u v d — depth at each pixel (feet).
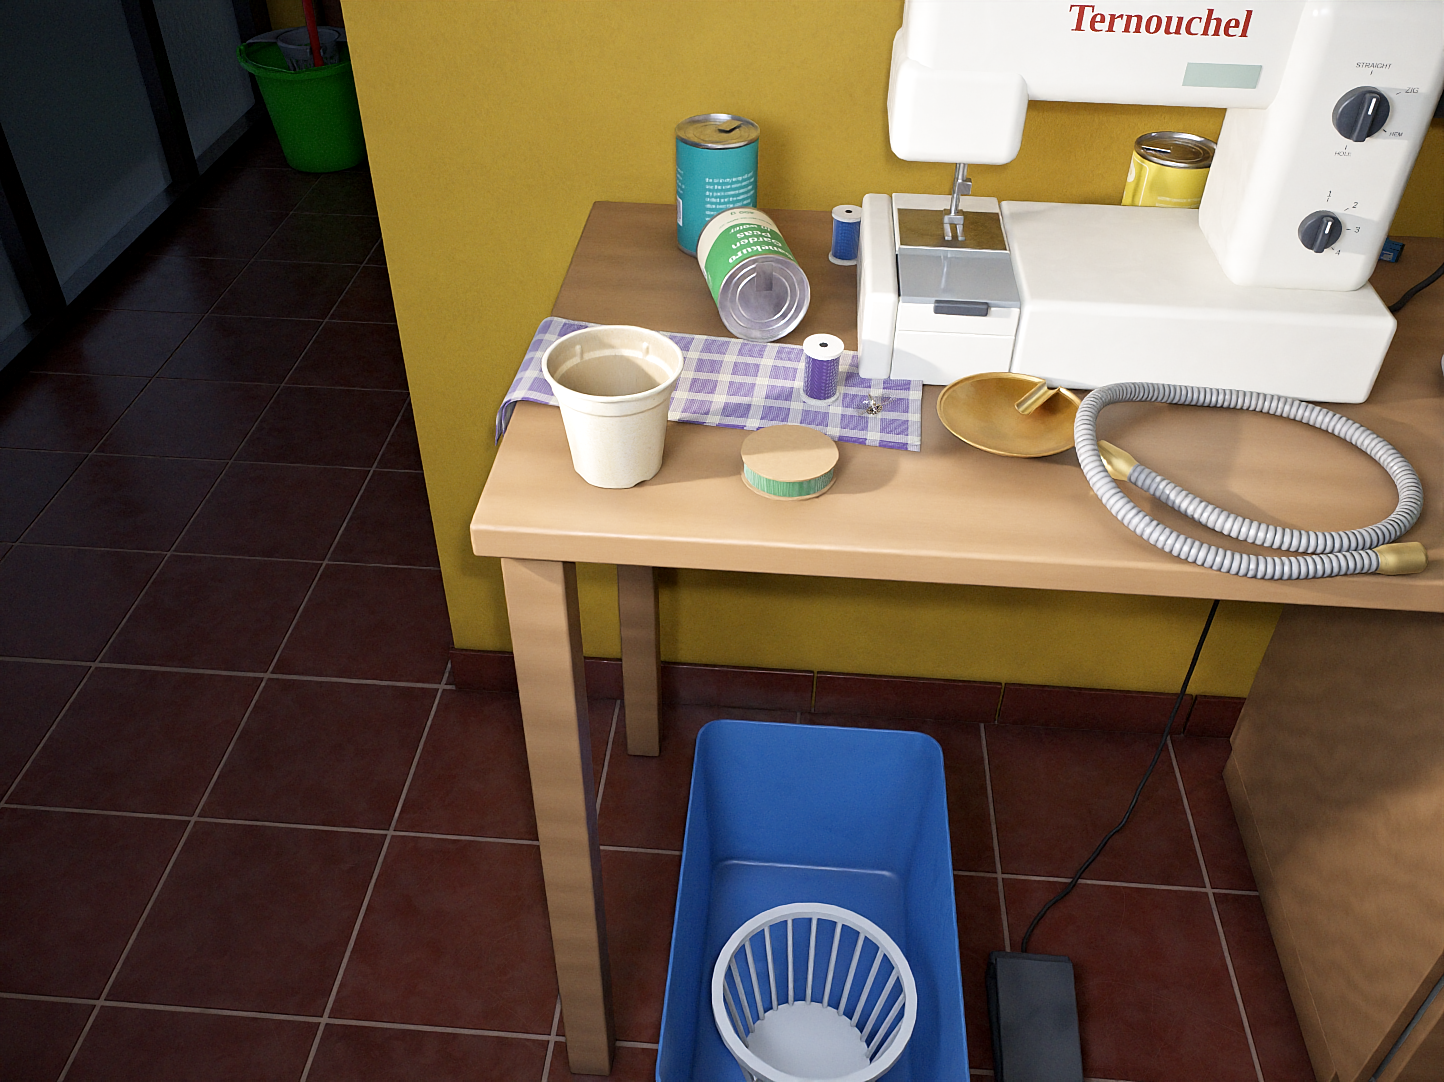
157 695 5.652
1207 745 5.493
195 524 6.633
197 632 5.980
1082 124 3.867
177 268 8.949
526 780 5.290
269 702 5.626
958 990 3.651
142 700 5.626
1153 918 4.796
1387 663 3.957
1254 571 2.529
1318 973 4.321
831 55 3.792
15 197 7.647
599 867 3.686
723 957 3.752
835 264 3.647
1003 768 5.374
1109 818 5.170
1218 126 3.839
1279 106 2.763
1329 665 4.373
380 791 5.234
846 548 2.621
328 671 5.784
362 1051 4.333
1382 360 2.989
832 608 5.244
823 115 3.911
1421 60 2.648
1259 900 4.864
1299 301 2.982
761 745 4.531
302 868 4.927
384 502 6.806
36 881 4.864
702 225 3.594
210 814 5.128
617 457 2.693
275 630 5.997
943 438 2.941
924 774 4.514
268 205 9.812
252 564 6.381
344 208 9.787
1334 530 2.683
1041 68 2.766
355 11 3.817
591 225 3.835
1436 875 3.595
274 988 4.517
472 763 5.359
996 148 2.879
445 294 4.424
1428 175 3.887
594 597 5.308
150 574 6.309
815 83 3.850
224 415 7.459
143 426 7.356
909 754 4.501
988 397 3.017
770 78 3.850
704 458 2.864
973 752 5.444
